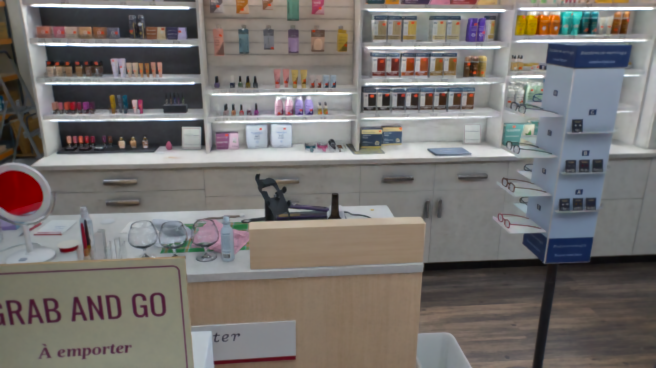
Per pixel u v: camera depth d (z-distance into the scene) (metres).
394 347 1.910
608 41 3.718
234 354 1.842
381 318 1.866
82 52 3.374
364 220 1.792
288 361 1.881
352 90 3.413
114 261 0.485
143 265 0.489
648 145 3.605
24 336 0.499
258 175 1.996
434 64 3.441
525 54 3.683
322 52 3.510
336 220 1.790
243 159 3.299
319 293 1.808
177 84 3.496
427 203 3.461
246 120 3.401
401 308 1.862
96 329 0.504
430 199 3.491
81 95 3.454
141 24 3.178
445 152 3.453
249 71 3.518
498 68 3.594
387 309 1.857
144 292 0.498
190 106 3.549
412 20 3.338
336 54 3.537
